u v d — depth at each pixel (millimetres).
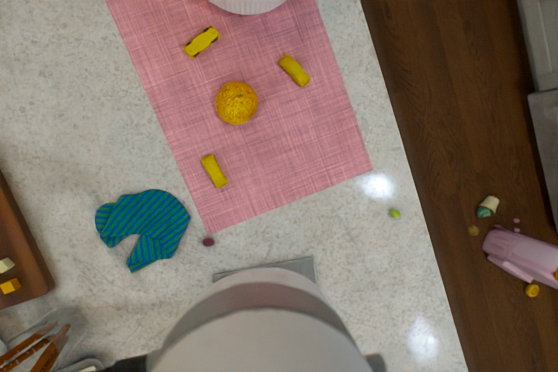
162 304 599
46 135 537
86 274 575
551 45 1375
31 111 530
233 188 584
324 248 620
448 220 1639
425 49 1507
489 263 1700
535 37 1421
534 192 1674
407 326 664
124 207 552
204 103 558
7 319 570
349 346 91
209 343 81
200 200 580
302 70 551
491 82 1566
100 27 525
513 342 1785
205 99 557
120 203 552
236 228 595
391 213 614
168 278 593
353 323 649
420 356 677
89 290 580
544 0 1339
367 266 635
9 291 531
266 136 578
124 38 530
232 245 599
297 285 118
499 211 1666
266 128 576
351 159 601
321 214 610
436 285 659
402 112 1535
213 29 523
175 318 605
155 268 588
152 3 527
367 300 645
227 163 576
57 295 574
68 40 522
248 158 579
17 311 570
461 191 1626
